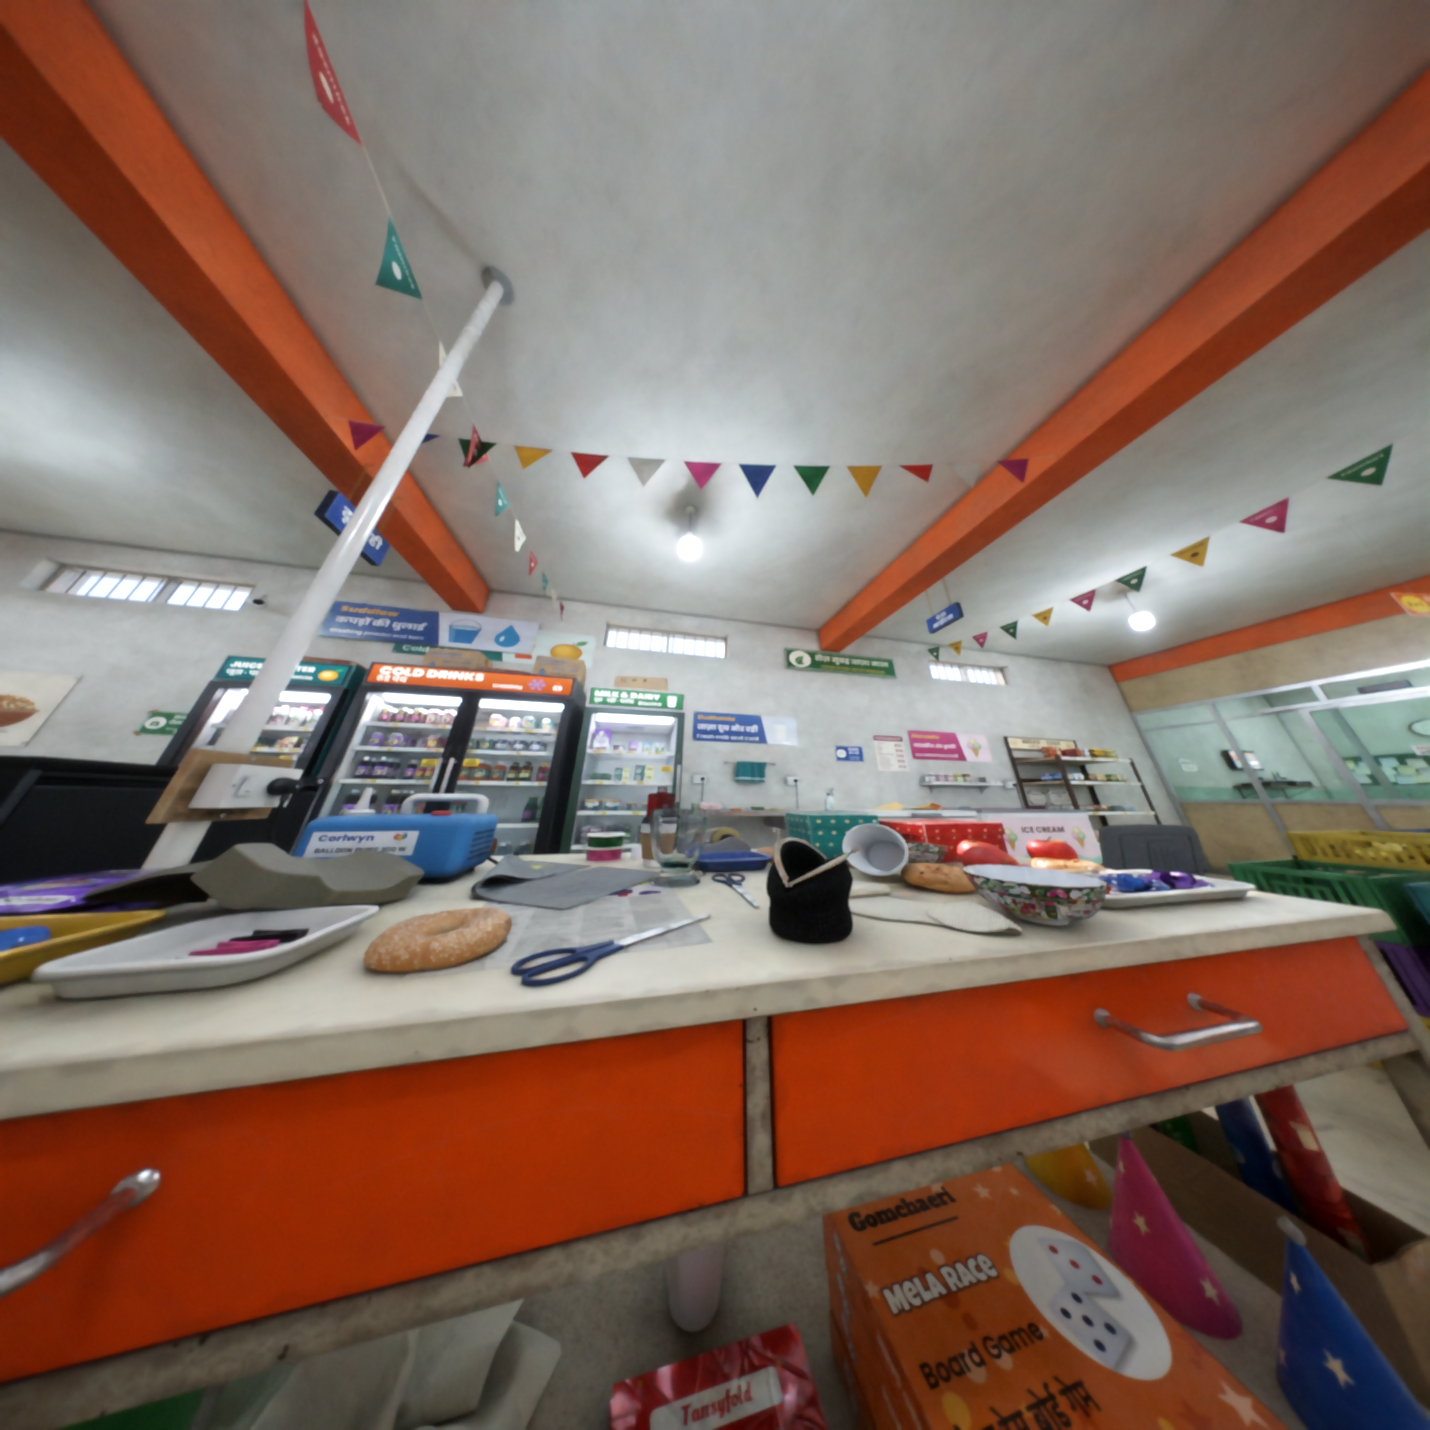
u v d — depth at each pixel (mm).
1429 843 1192
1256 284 1138
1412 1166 733
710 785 2964
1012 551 2653
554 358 1508
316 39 714
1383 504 2218
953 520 2230
